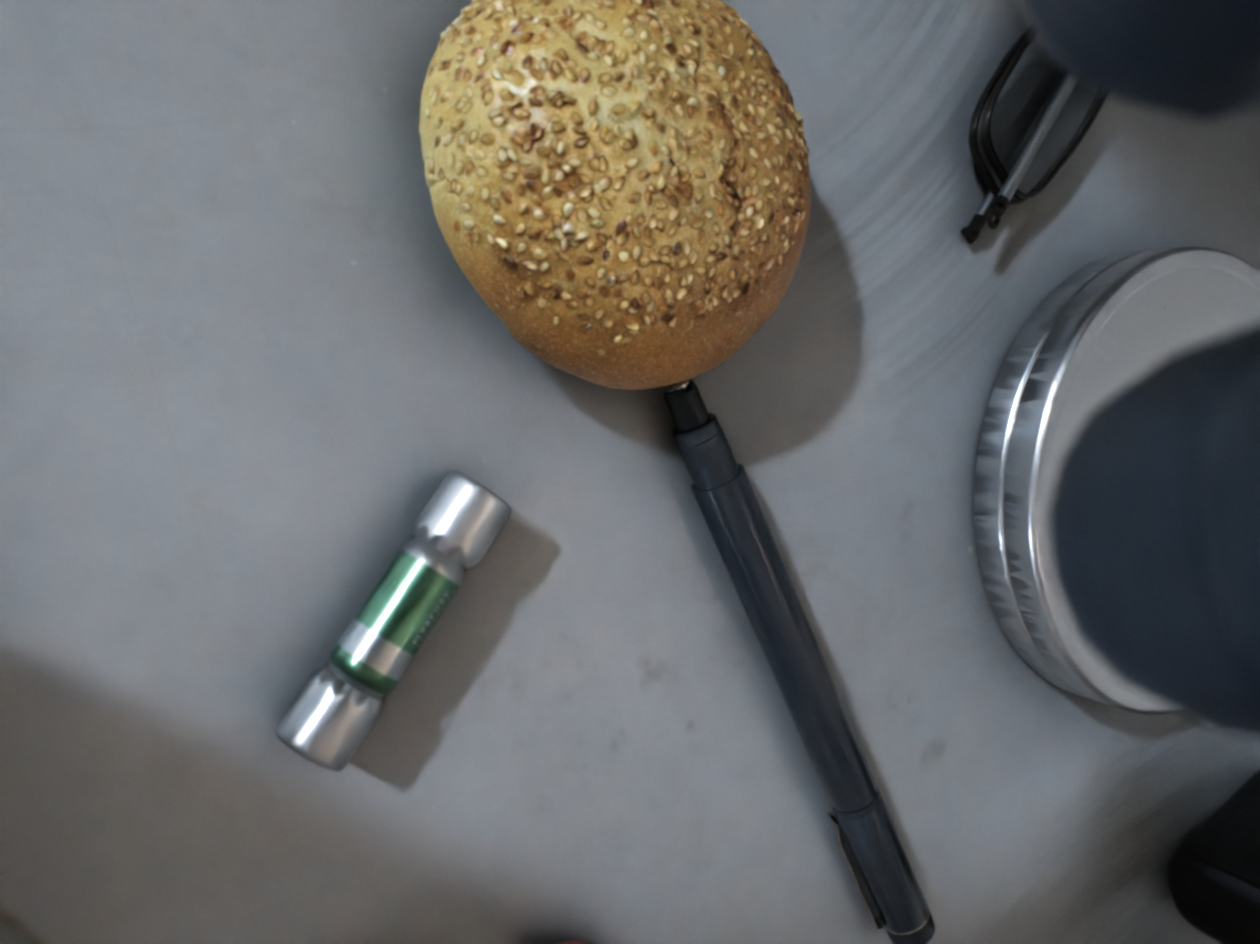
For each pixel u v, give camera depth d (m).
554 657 0.203
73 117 0.156
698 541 0.216
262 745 0.177
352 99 0.175
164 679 0.169
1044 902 0.281
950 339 0.246
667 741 0.217
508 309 0.172
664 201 0.164
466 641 0.193
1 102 0.151
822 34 0.220
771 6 0.213
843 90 0.224
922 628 0.250
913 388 0.241
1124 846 0.296
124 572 0.164
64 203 0.156
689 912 0.224
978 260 0.248
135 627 0.166
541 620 0.201
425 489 0.187
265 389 0.172
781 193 0.178
